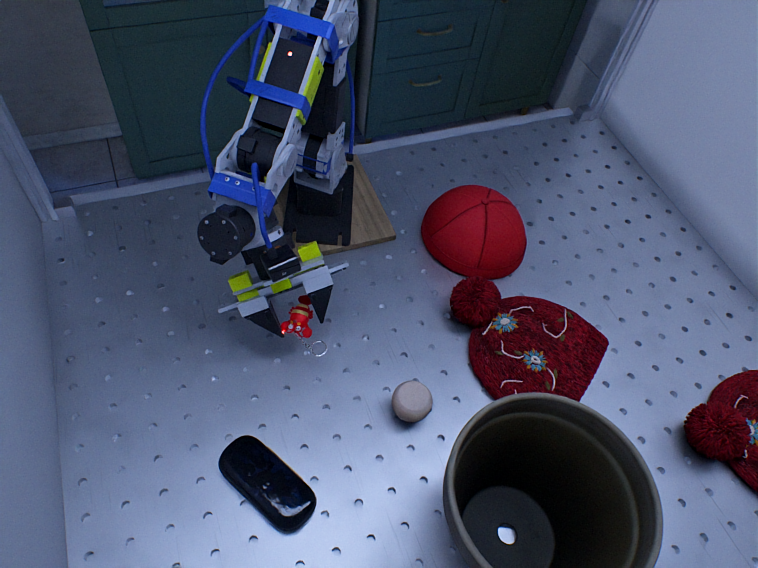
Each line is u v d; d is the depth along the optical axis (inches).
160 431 35.78
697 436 36.51
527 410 30.86
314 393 38.06
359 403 37.94
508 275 45.55
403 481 35.33
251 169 29.91
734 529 35.59
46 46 85.50
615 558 28.27
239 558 32.17
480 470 33.42
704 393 40.63
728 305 45.22
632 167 53.37
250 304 34.51
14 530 25.58
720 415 36.31
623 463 29.44
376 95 92.51
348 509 34.13
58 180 93.02
